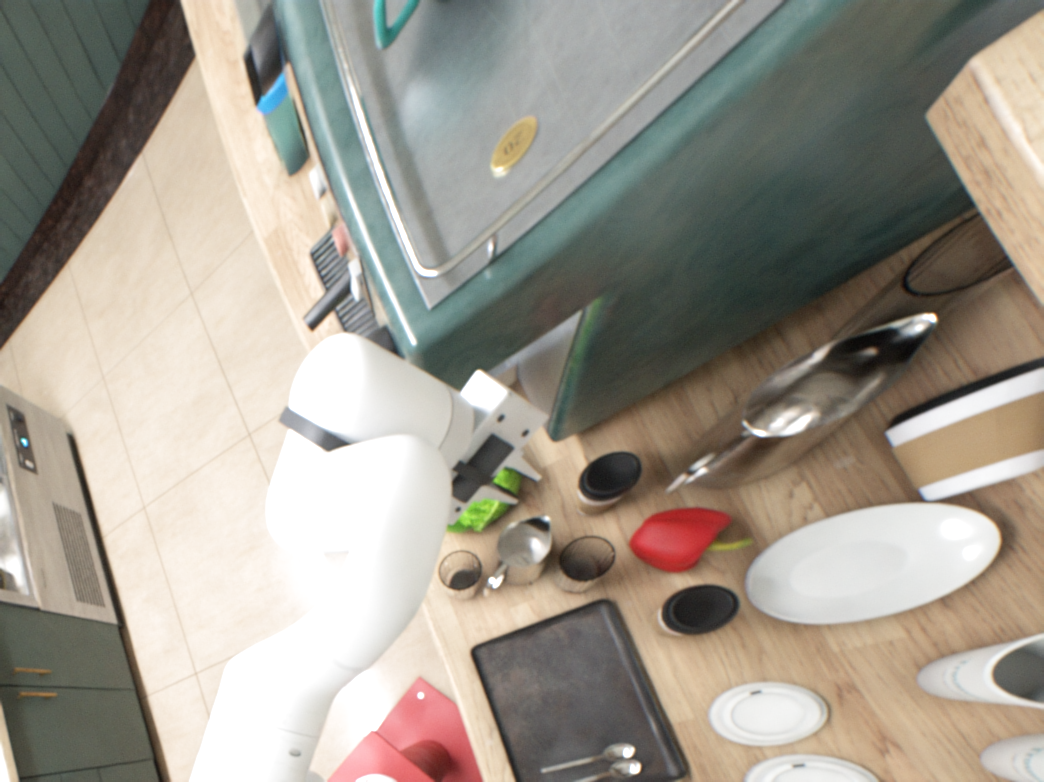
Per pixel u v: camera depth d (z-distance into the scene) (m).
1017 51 0.329
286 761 0.337
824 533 0.561
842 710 0.569
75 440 2.590
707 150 0.341
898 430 0.530
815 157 0.379
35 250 2.719
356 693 1.803
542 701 0.735
